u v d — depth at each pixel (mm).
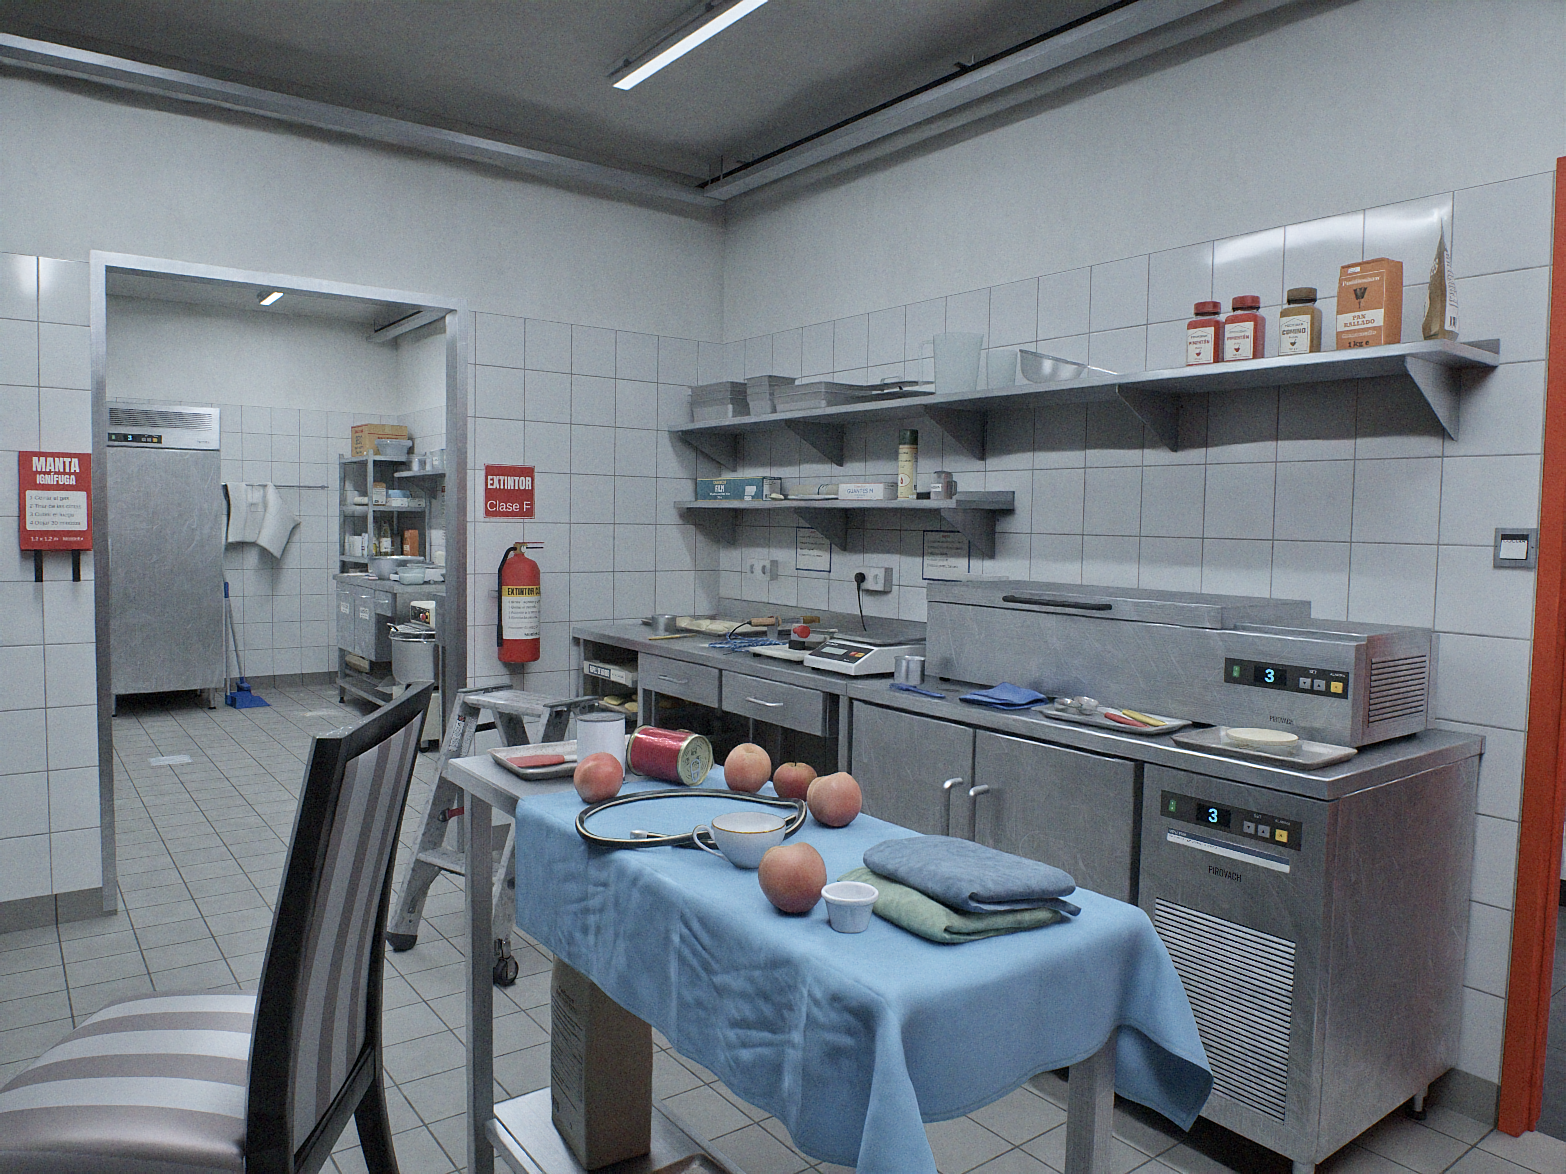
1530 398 2272
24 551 3259
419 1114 2353
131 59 3345
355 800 1495
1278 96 2703
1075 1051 1155
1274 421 2738
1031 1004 1115
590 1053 1820
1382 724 2192
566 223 4272
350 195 3774
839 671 3096
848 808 1542
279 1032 1414
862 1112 1061
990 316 3501
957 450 3633
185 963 3106
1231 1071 2089
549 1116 2004
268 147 3604
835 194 4113
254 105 3426
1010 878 1162
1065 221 3250
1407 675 2251
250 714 6979
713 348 4722
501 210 4109
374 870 1699
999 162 3453
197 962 3116
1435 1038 2292
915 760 2794
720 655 3536
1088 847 2359
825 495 3905
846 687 3003
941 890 1146
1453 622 2407
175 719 6752
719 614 4784
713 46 3327
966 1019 1052
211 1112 1484
